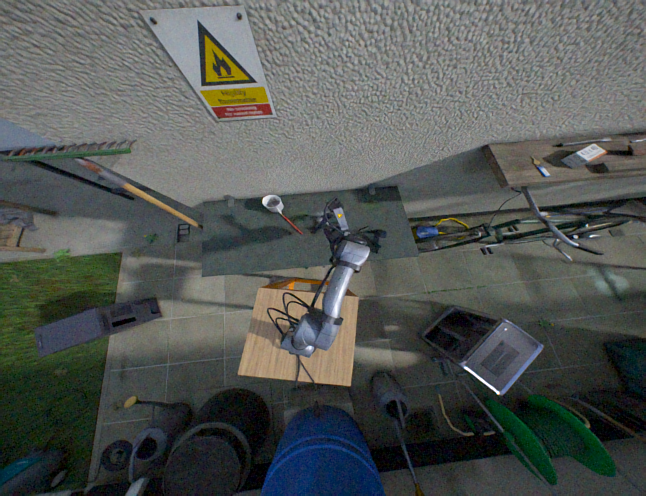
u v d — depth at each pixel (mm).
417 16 298
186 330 1560
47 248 1755
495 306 1635
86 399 1406
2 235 1560
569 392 1454
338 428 1010
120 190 1698
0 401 1406
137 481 1159
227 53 321
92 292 1592
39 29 271
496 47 355
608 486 1014
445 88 430
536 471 949
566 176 625
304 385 1454
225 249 844
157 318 1549
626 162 618
